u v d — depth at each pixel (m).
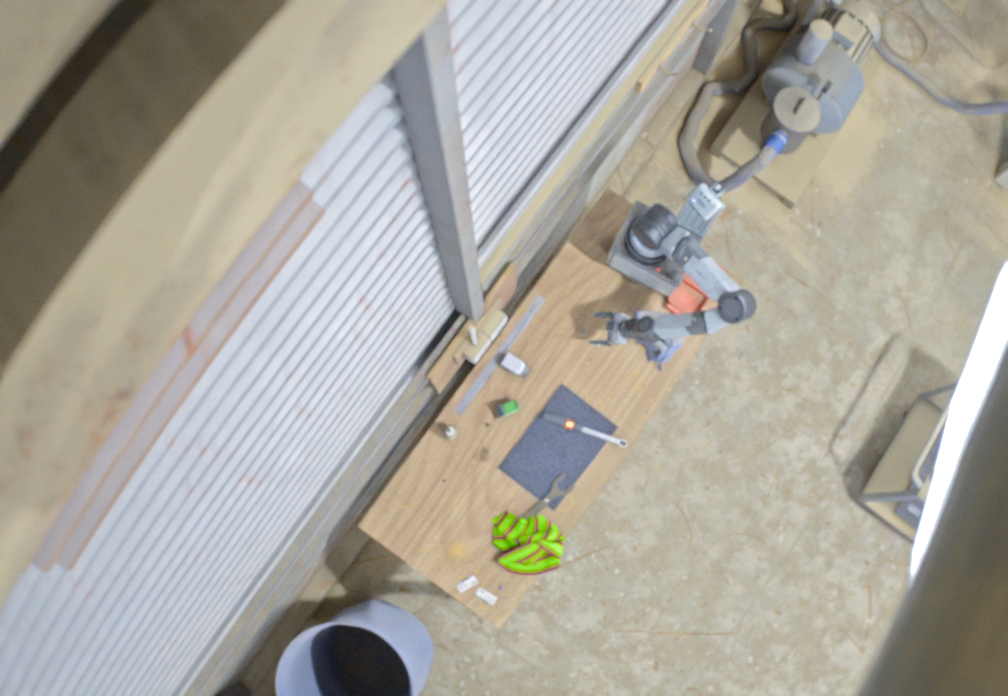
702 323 2.795
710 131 4.253
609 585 3.856
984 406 0.389
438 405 3.815
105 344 0.487
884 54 4.302
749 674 3.777
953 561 0.356
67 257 0.413
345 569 3.820
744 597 3.844
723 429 3.986
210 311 1.242
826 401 4.010
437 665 3.787
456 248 2.034
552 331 3.200
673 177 4.207
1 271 0.412
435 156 1.509
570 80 2.295
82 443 0.529
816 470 3.951
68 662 1.531
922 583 0.375
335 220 1.448
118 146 0.424
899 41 4.374
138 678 2.083
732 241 4.149
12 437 0.441
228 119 0.462
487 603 3.021
